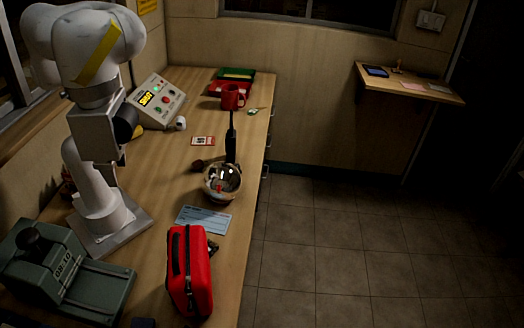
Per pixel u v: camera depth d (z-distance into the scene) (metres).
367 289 1.459
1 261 0.483
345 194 2.017
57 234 0.557
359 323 1.310
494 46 1.440
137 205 0.814
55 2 2.050
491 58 1.489
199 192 0.901
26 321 0.511
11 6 2.081
